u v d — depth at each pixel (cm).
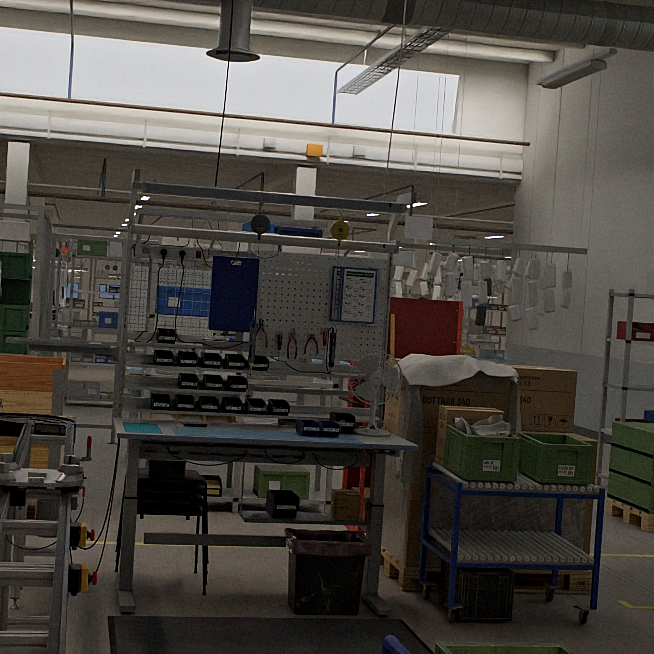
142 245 694.4
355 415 728.7
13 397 855.4
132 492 666.4
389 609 665.1
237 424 705.9
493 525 740.7
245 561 782.6
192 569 750.5
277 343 714.3
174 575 731.8
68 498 453.0
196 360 691.3
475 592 667.3
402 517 744.3
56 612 300.0
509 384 739.0
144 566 750.1
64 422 706.5
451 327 884.0
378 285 728.0
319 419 706.7
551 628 666.6
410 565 731.3
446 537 695.2
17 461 541.8
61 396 861.7
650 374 1543.0
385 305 729.8
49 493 501.9
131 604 639.6
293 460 699.1
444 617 675.1
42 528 429.8
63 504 445.2
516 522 743.7
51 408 860.6
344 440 659.6
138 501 688.1
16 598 633.9
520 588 747.9
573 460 670.0
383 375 697.5
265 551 817.0
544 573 747.2
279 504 715.6
